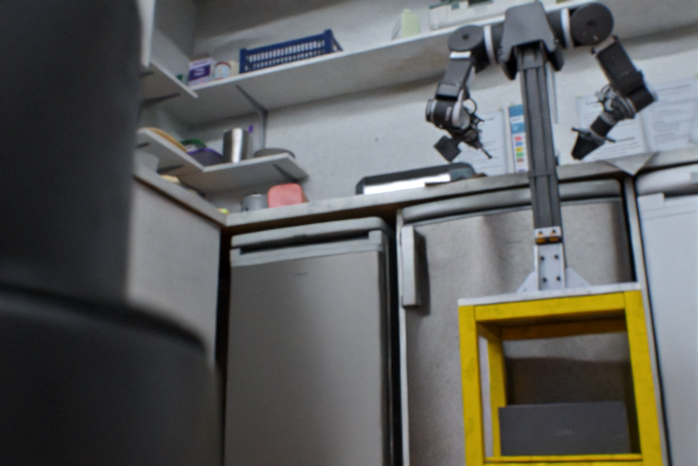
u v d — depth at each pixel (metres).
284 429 1.965
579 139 2.022
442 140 1.968
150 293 1.860
